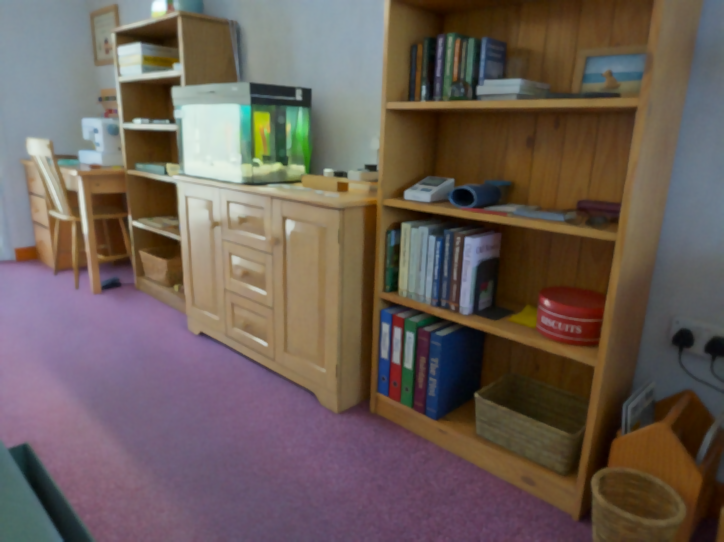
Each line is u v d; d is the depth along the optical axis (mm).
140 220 3126
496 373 1841
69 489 1482
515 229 1693
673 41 1159
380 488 1522
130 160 3065
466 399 1837
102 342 2475
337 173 2127
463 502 1474
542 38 1527
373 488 1521
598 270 1530
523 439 1515
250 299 2192
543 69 1540
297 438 1755
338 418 1883
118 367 2227
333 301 1810
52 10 3677
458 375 1761
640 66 1284
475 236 1573
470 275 1551
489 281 1639
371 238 1847
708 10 1268
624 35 1376
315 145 2342
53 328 2625
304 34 2267
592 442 1355
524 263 1692
